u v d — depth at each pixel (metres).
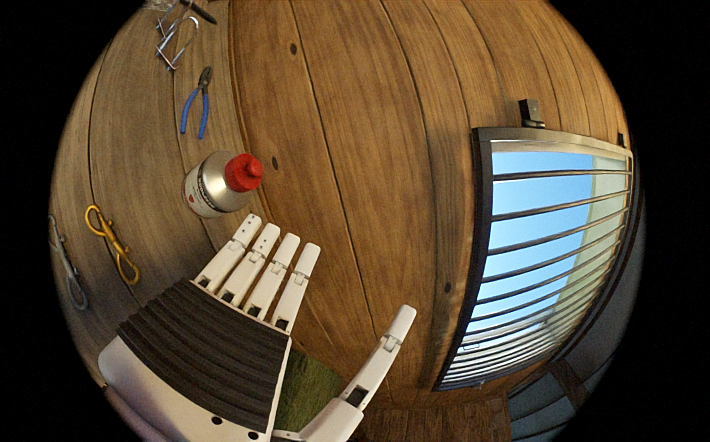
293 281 0.125
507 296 0.313
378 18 0.186
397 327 0.105
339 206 0.367
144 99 0.090
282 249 0.137
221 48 0.199
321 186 0.358
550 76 0.111
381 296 0.443
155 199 0.140
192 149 0.197
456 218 0.319
